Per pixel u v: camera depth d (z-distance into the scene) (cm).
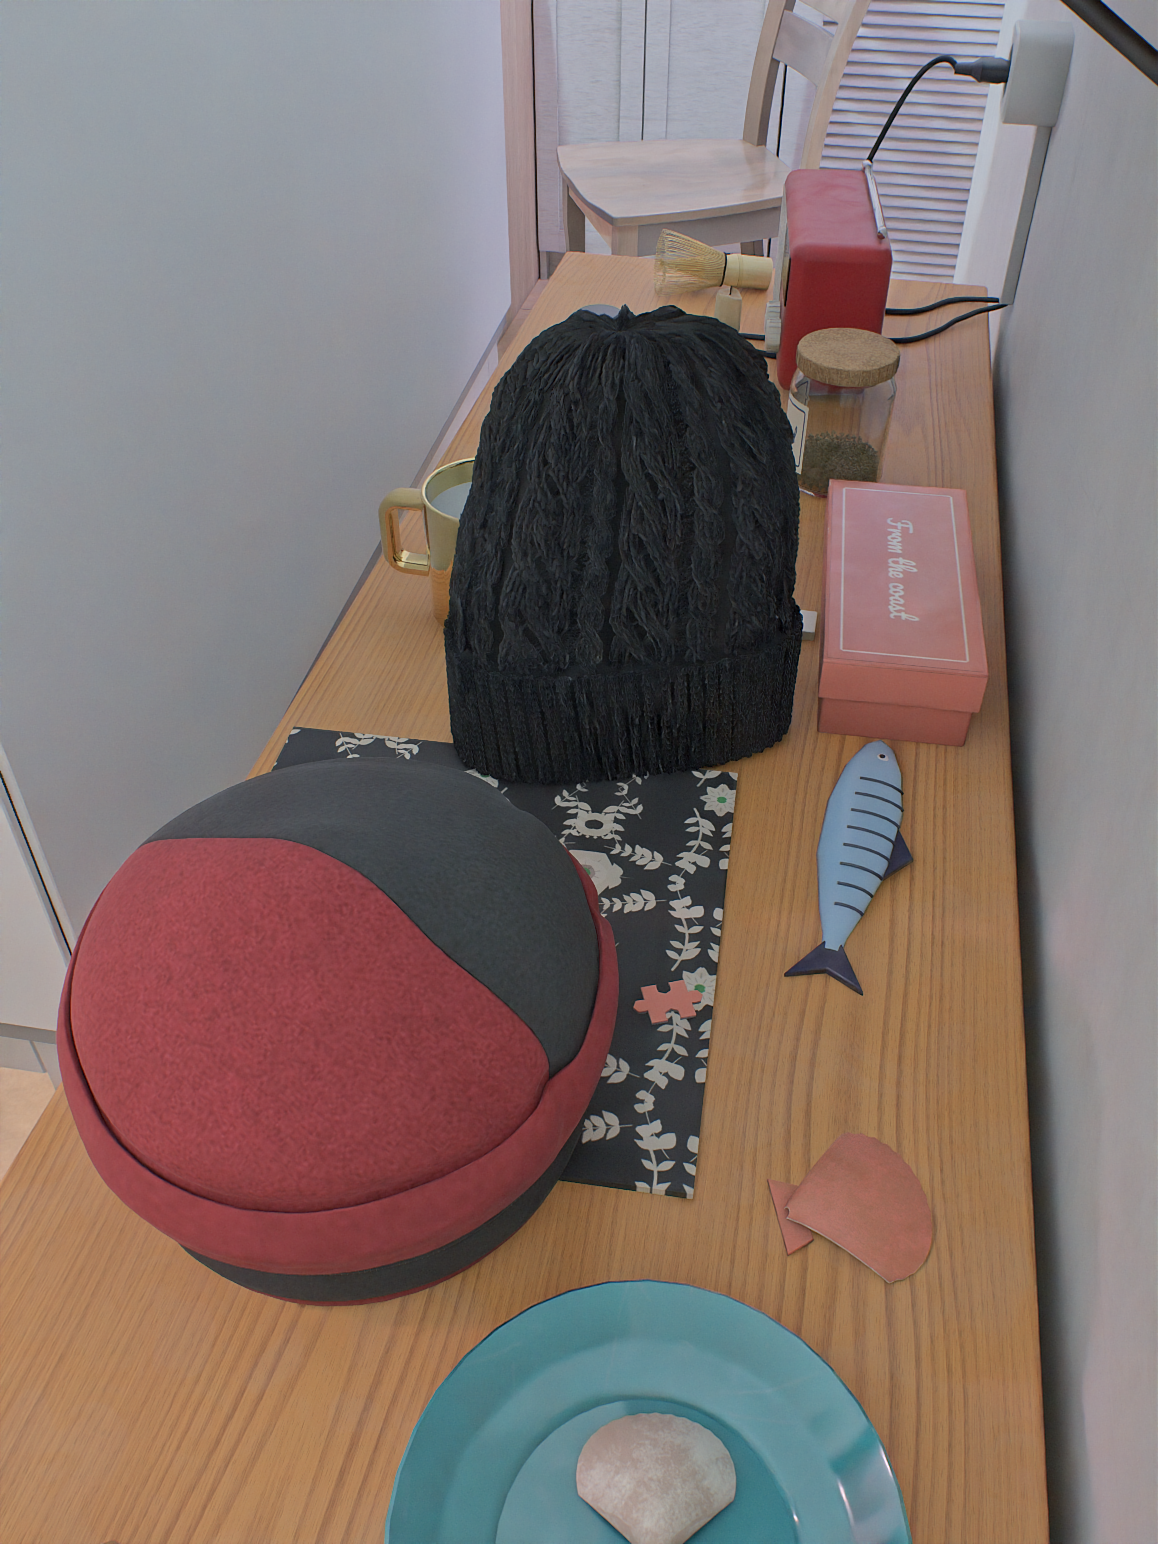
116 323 65.5
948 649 73.8
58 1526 44.8
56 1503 45.4
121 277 65.5
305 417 92.2
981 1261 52.3
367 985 44.2
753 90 285.6
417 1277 49.4
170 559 74.3
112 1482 45.9
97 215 62.7
